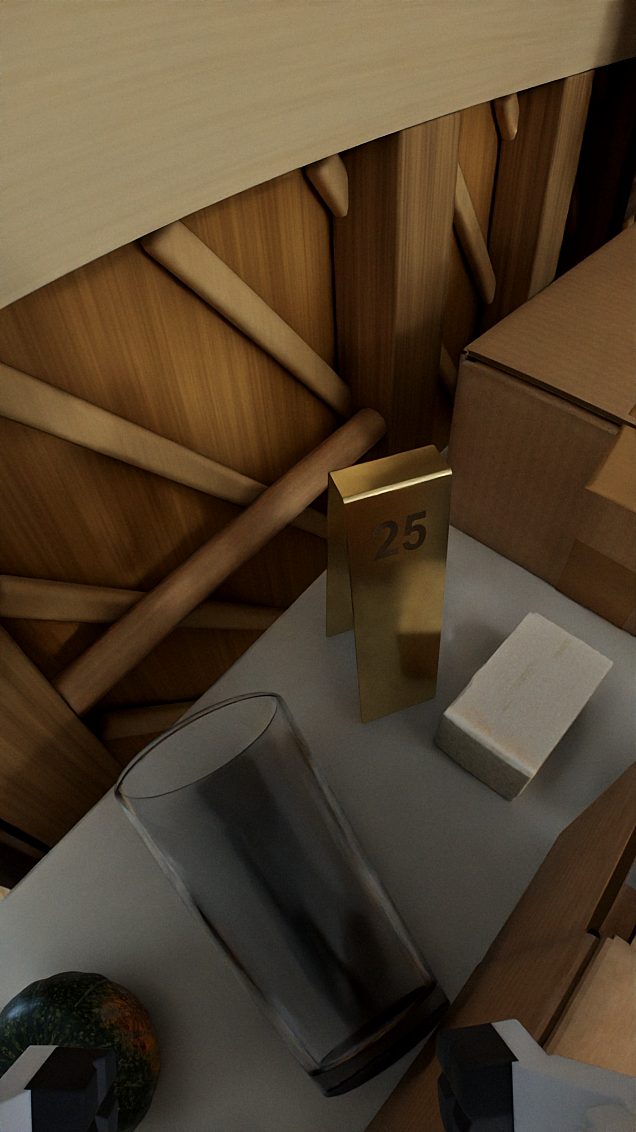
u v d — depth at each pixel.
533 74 0.369
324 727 0.325
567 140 0.466
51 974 0.251
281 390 0.425
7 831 0.318
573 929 0.138
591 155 0.635
